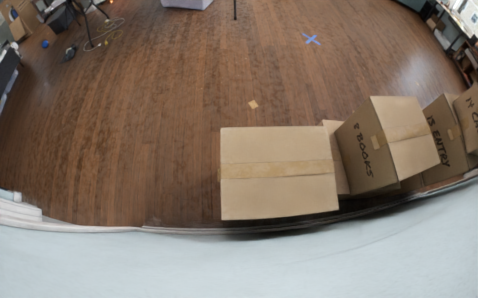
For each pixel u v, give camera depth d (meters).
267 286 0.178
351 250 0.264
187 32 1.553
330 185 0.611
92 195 1.021
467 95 0.373
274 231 0.892
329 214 1.013
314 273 0.197
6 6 1.059
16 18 1.428
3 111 1.308
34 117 1.246
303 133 0.678
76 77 1.400
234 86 1.321
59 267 0.137
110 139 1.167
